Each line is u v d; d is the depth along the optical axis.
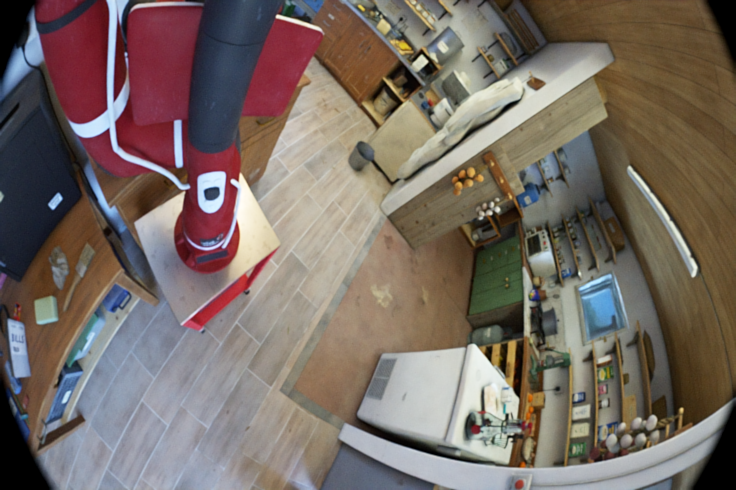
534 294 2.089
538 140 1.279
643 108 0.563
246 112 0.294
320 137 2.116
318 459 1.094
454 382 1.047
